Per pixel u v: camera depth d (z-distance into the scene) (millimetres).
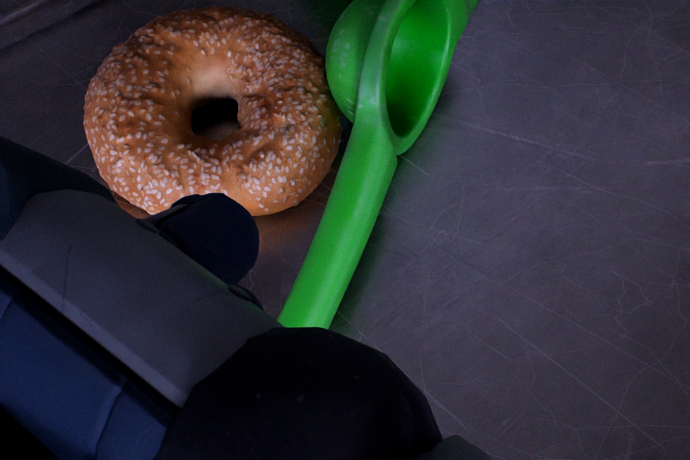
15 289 65
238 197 290
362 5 286
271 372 58
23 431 78
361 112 282
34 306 64
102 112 295
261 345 62
